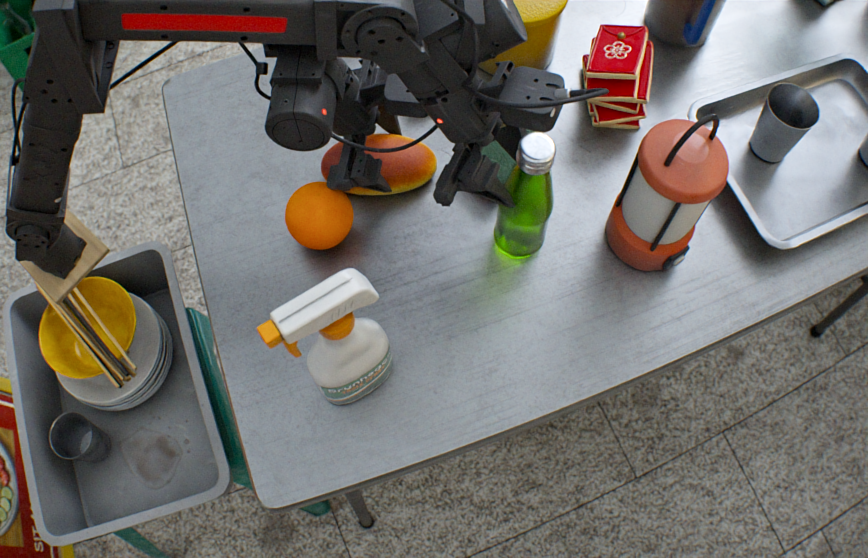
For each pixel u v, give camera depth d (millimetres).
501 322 747
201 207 841
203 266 802
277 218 827
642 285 757
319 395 719
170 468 971
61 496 898
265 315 767
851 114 853
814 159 821
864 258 750
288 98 627
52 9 438
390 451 686
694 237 781
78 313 930
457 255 790
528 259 782
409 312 760
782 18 945
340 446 692
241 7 490
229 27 507
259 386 727
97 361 893
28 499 1127
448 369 725
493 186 649
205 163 873
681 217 662
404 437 693
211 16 494
